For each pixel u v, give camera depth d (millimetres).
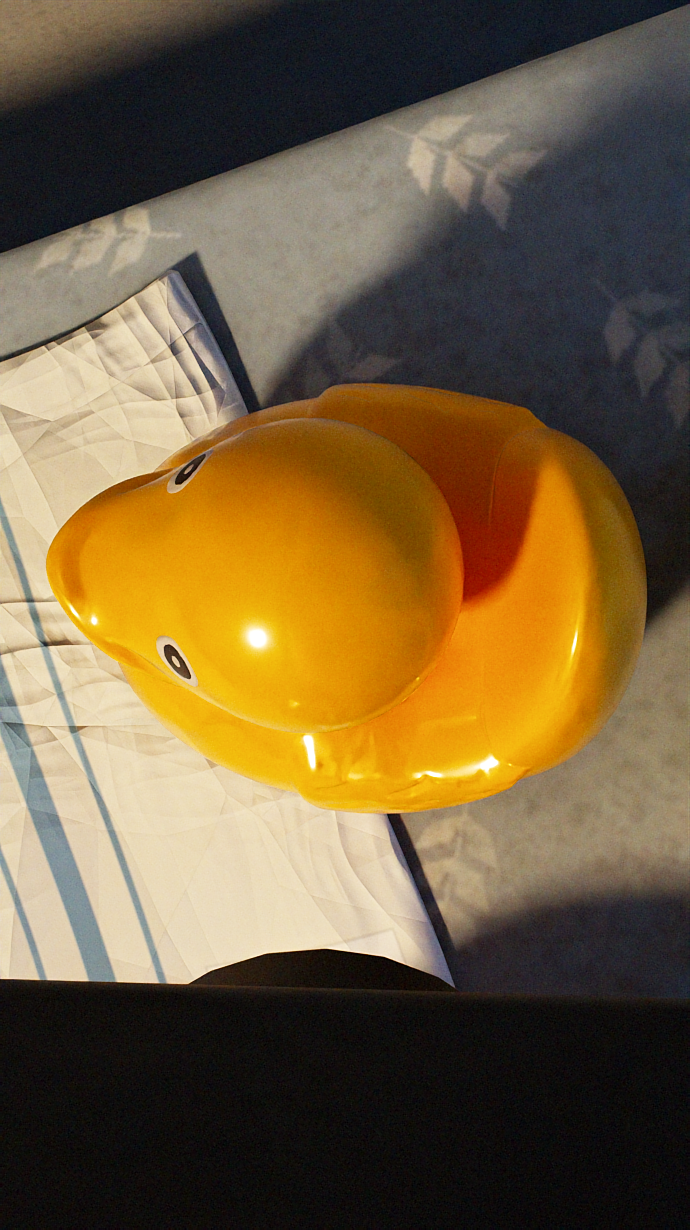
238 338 249
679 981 227
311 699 164
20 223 560
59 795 253
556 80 237
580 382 234
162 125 505
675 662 229
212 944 245
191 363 247
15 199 535
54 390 254
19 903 254
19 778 255
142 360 249
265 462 164
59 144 498
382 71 508
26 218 556
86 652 253
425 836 238
